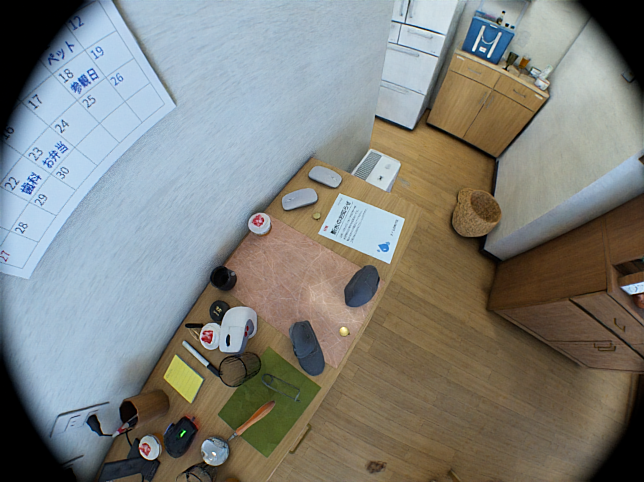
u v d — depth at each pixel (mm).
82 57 96
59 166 127
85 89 116
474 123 1706
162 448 326
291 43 328
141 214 264
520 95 1198
